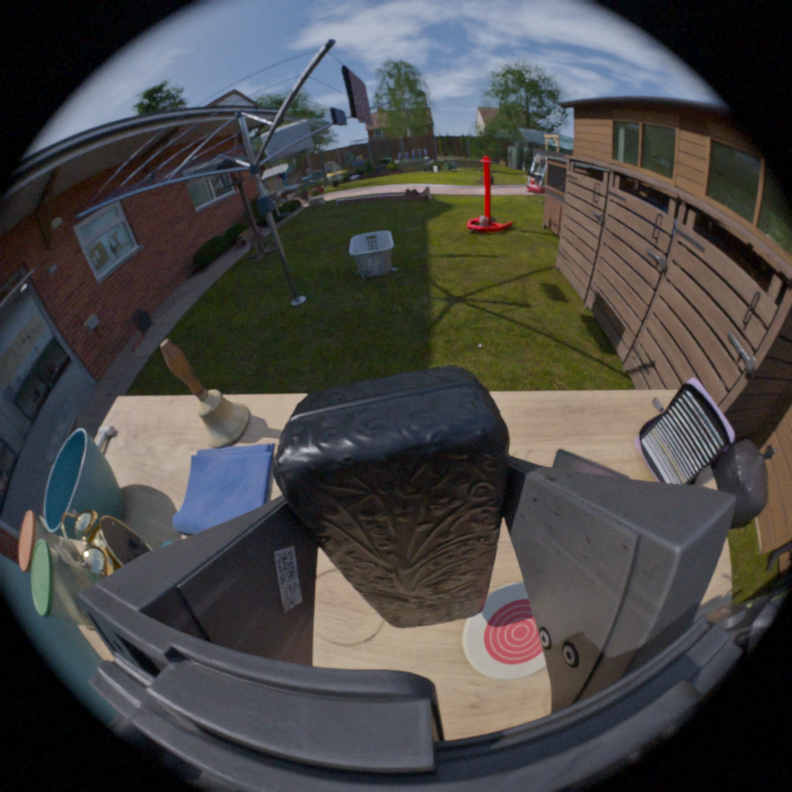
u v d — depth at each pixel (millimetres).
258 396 397
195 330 2392
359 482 62
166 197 2856
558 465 268
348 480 61
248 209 2956
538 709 105
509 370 1496
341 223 3927
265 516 62
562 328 1690
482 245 2680
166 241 3203
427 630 186
